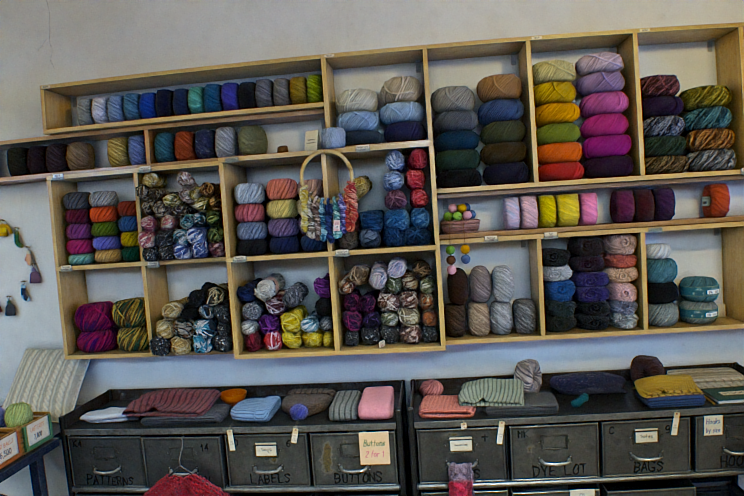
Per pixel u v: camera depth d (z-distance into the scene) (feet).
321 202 7.308
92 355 8.194
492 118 7.601
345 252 7.425
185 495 7.266
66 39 8.594
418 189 7.553
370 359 8.507
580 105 7.672
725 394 7.107
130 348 8.192
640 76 7.907
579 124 8.025
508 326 7.777
